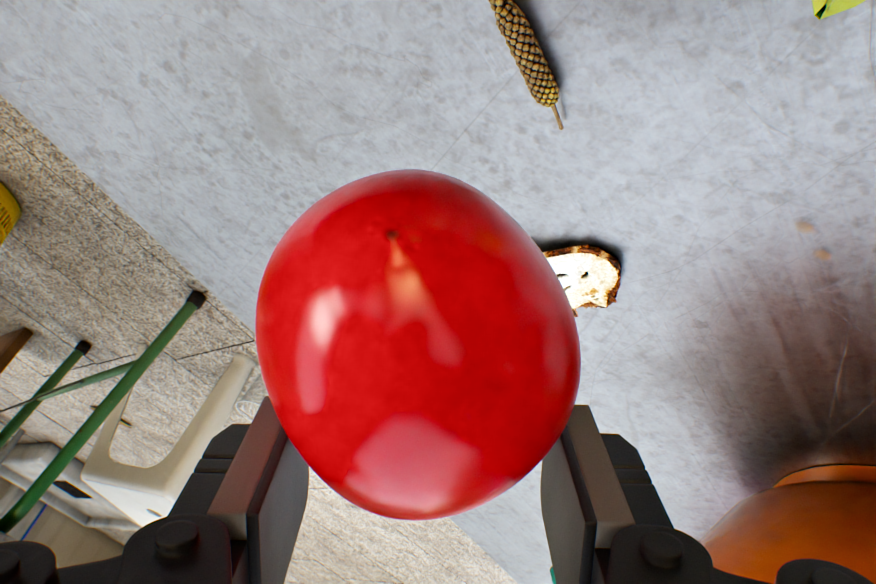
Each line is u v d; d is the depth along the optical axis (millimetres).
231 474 108
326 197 103
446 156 205
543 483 138
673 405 260
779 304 207
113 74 224
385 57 186
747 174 178
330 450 99
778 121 165
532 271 99
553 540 125
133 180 262
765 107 163
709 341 228
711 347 230
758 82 160
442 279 89
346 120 207
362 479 101
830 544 207
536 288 98
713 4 150
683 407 259
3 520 1130
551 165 196
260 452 114
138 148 247
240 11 190
